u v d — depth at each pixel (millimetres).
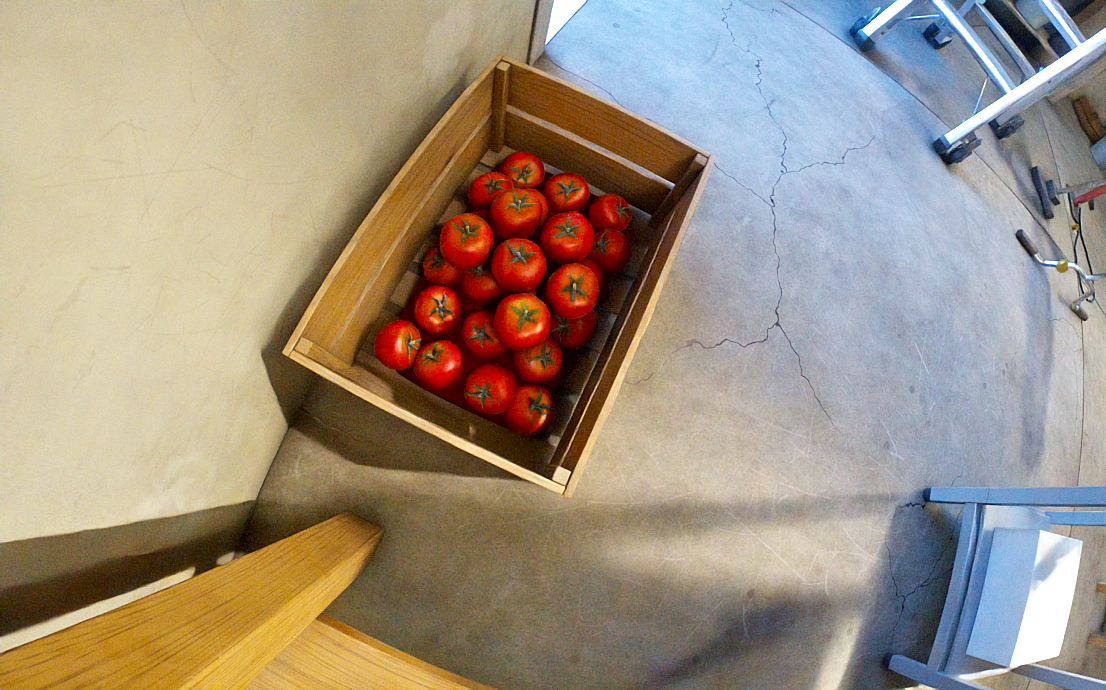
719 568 635
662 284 483
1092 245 1252
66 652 86
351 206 464
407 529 564
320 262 459
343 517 508
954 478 769
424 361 543
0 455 129
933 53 1165
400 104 441
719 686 596
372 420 583
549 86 527
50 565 175
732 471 670
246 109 242
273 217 339
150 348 252
